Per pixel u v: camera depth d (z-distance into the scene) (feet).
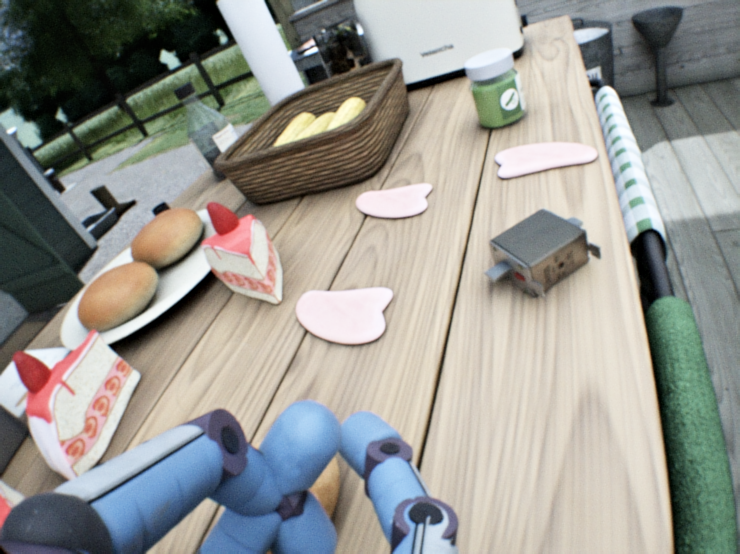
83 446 0.976
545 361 0.793
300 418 0.385
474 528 0.611
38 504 0.176
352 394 0.903
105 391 1.099
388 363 0.934
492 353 0.853
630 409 0.659
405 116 2.089
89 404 1.037
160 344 1.344
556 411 0.708
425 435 0.781
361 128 1.591
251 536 0.362
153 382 1.197
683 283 3.987
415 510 0.353
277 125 2.320
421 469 0.720
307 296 1.210
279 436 0.382
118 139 32.230
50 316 9.548
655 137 6.052
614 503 0.563
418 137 1.889
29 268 9.004
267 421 0.929
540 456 0.660
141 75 140.147
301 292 1.276
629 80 7.162
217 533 0.364
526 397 0.751
